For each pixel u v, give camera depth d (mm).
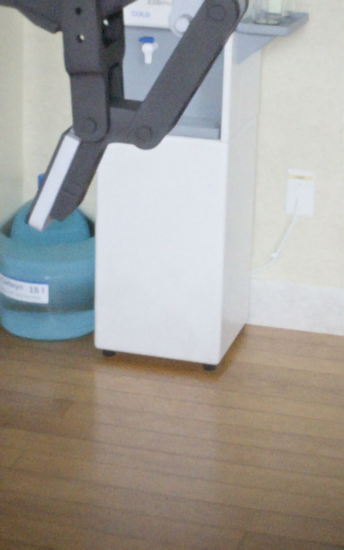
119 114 436
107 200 3002
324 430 2797
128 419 2806
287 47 3171
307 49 3160
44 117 3369
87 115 433
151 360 3118
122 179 2979
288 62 3180
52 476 2543
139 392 2942
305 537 2366
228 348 3144
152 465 2610
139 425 2781
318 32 3143
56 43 3306
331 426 2817
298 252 3307
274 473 2601
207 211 2952
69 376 3006
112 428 2760
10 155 3327
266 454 2679
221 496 2501
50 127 3373
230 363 3123
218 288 2998
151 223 2992
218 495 2504
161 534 2354
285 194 3268
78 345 3184
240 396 2946
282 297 3333
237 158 3009
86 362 3088
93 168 448
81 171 445
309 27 3144
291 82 3192
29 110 3374
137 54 2993
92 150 442
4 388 2923
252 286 3344
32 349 3146
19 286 3139
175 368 3080
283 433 2776
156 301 3042
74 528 2357
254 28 2833
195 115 3001
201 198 2947
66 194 448
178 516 2420
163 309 3044
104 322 3089
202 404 2897
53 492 2481
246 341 3259
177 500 2478
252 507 2465
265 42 2867
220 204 2940
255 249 3332
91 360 3101
